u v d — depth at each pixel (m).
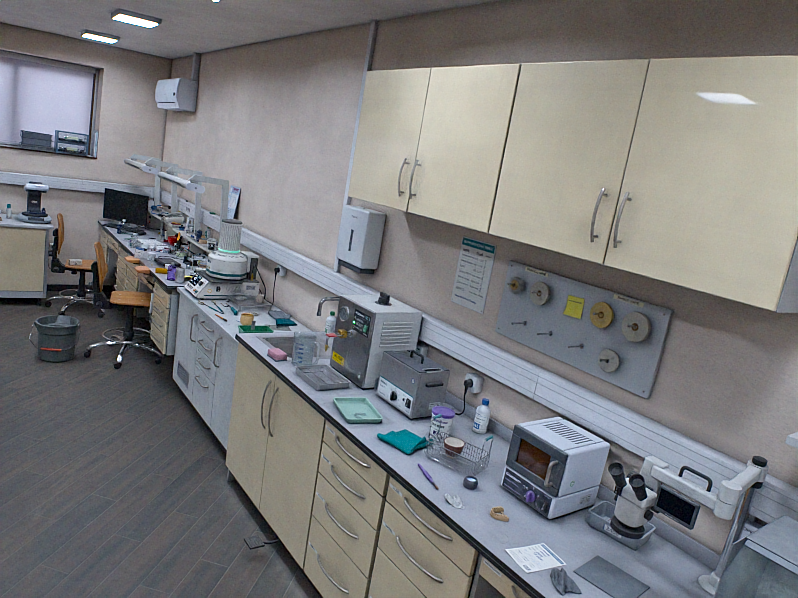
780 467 1.662
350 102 3.548
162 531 2.921
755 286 1.428
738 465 1.719
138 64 6.430
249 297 4.259
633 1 2.051
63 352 4.686
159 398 4.382
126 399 4.267
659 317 1.954
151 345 5.294
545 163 1.958
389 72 2.671
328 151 3.750
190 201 5.969
